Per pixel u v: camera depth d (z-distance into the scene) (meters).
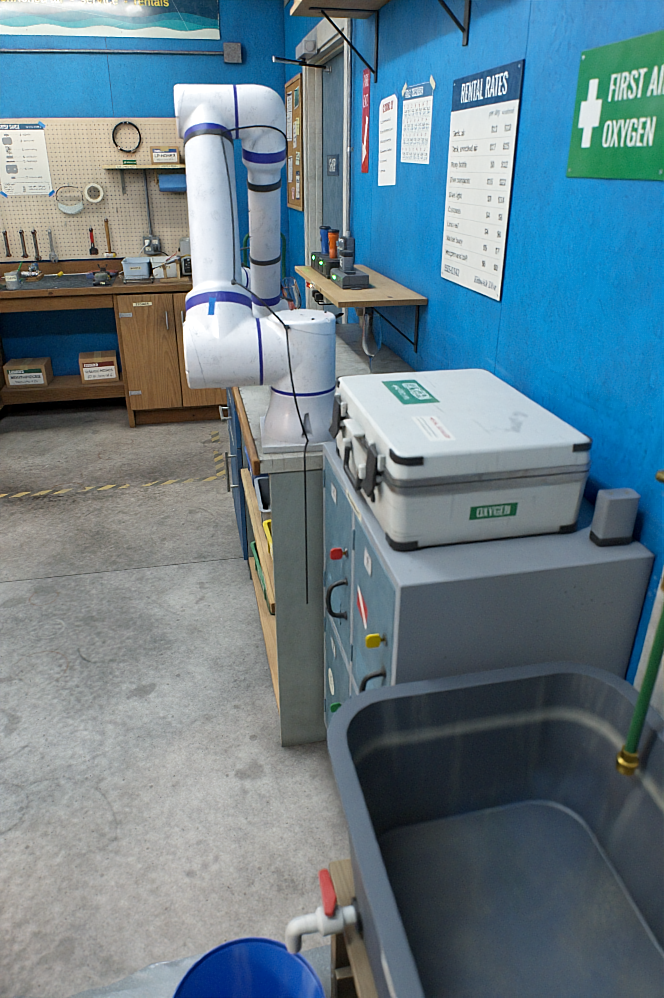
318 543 1.720
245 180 4.462
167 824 1.755
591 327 1.259
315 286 2.372
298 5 2.236
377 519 1.221
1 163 4.110
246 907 1.554
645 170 1.063
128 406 4.366
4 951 1.454
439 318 2.021
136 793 1.843
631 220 1.116
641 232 1.094
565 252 1.321
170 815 1.780
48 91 4.024
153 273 4.285
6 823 1.750
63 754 1.964
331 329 1.572
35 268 4.306
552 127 1.320
